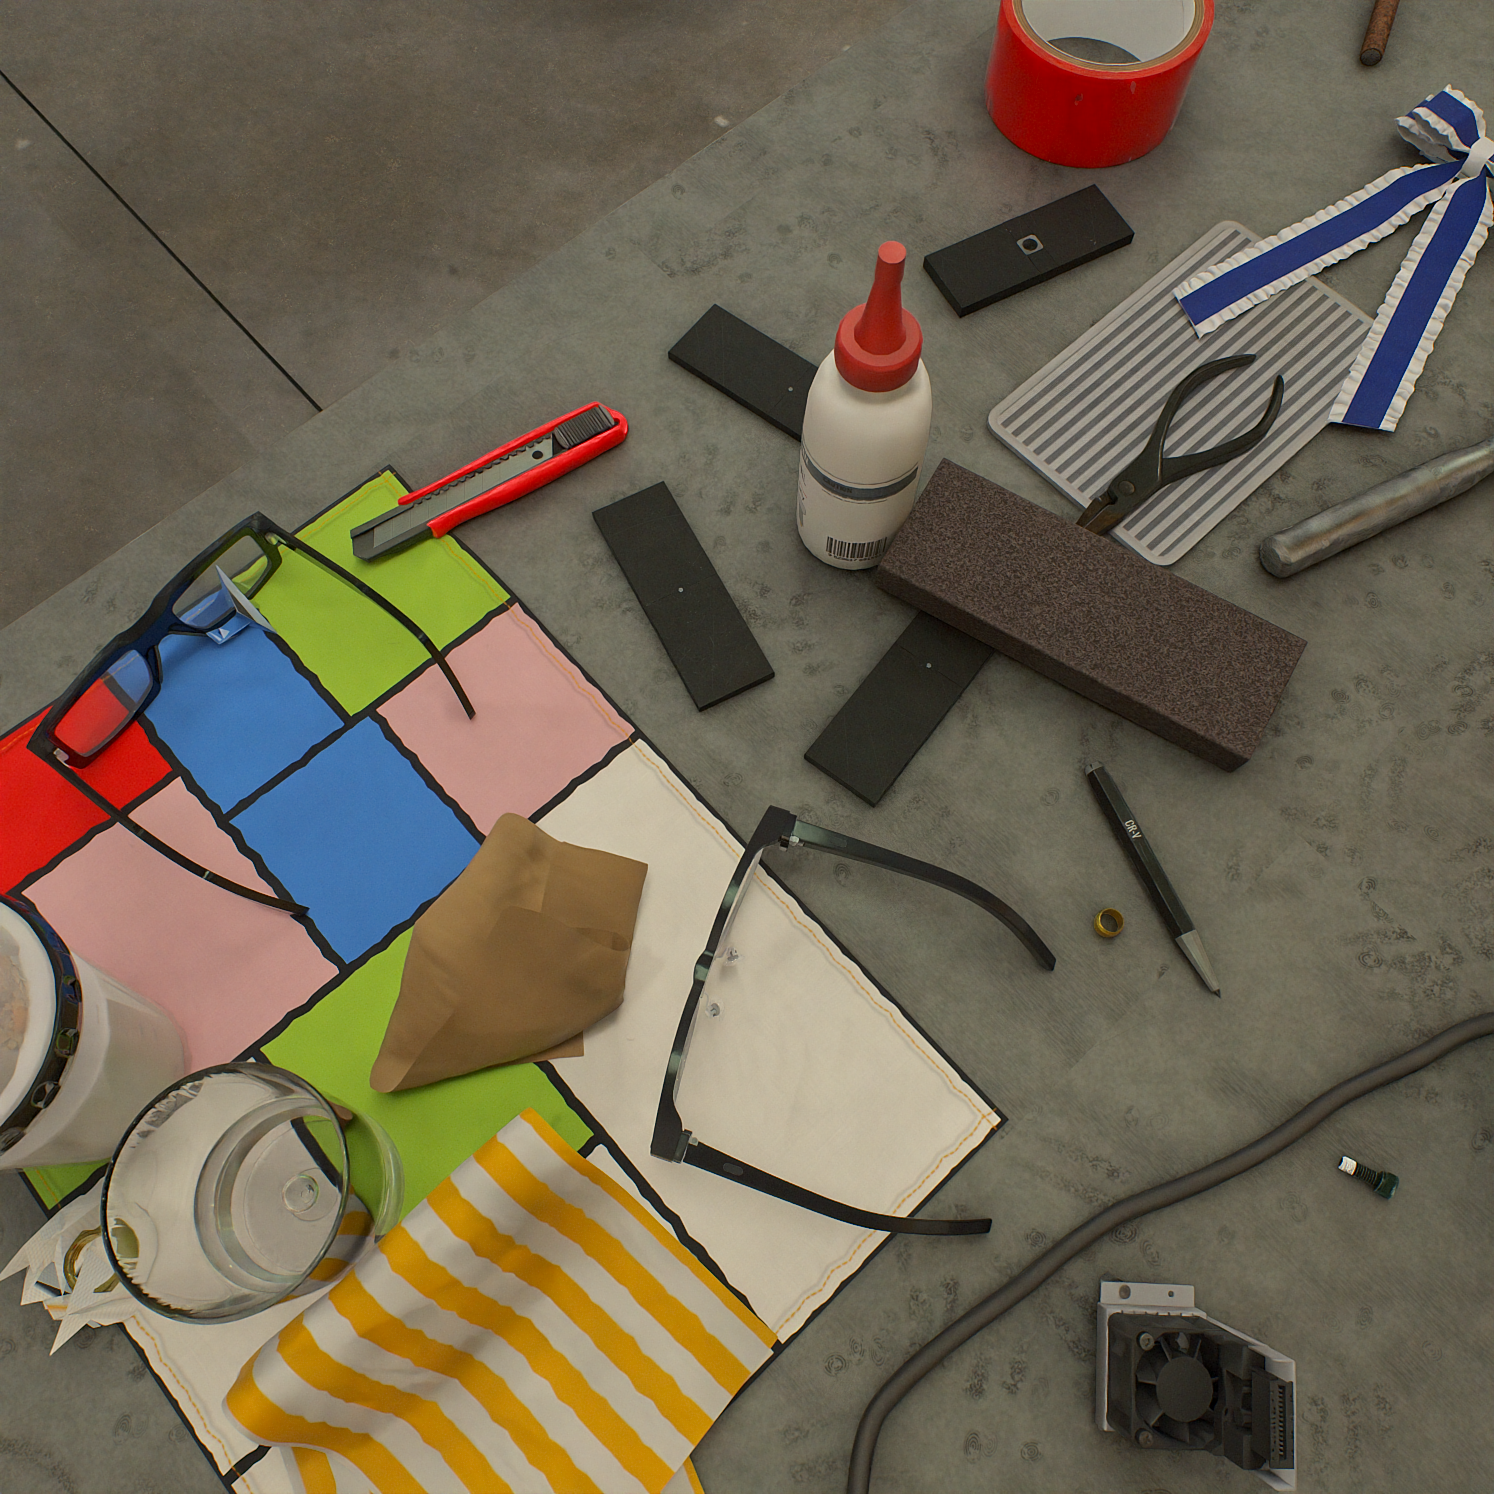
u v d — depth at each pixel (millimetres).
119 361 1739
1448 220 679
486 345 661
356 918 547
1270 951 539
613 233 688
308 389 1719
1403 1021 528
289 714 583
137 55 1953
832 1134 512
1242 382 644
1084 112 669
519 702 584
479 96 1917
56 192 1852
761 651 587
